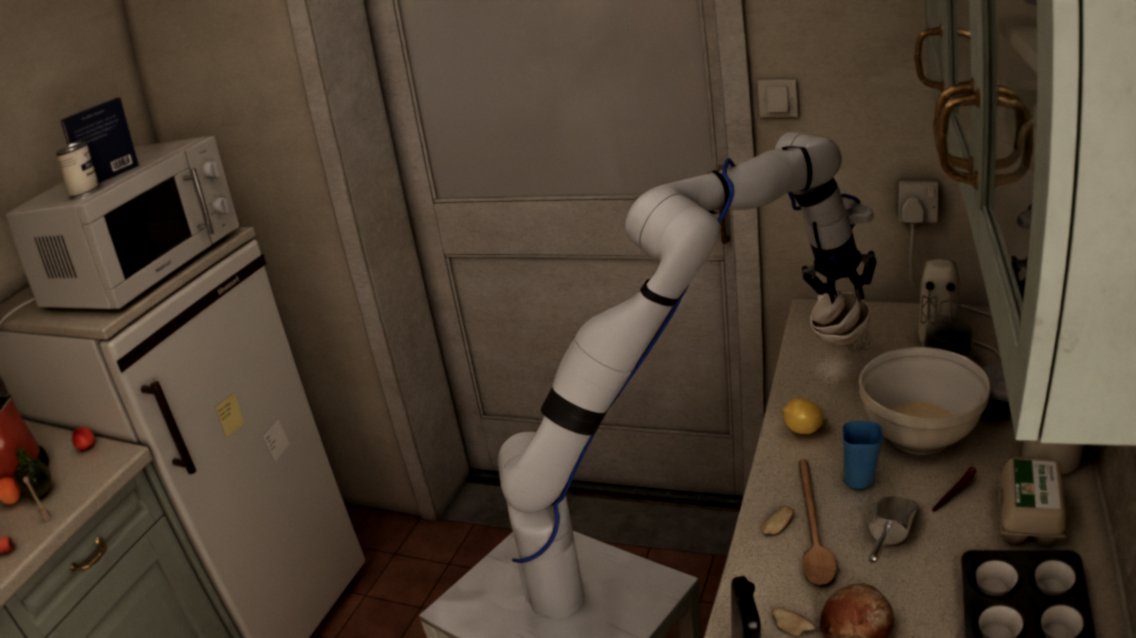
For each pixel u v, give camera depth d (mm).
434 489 2752
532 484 1185
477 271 2597
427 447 2702
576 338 1144
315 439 2301
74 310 1719
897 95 1654
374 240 2370
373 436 2701
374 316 2423
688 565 2435
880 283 1875
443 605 1397
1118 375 499
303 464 2251
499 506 2818
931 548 1145
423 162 2455
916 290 1851
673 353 2506
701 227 1042
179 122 2339
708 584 2351
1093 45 409
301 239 2394
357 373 2583
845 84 1683
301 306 2526
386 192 2414
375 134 2341
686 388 2551
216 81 2219
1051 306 498
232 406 1975
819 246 1343
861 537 1197
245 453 2024
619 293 2467
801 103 1738
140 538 1725
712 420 2577
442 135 2407
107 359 1629
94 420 1772
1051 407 529
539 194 2398
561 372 1152
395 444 2683
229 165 2352
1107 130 429
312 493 2290
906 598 1071
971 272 1781
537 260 2505
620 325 1096
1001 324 652
